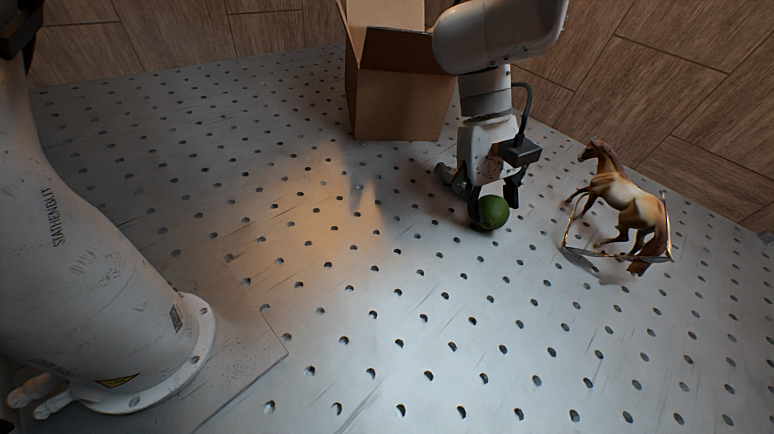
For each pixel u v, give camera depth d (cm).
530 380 36.4
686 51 59.7
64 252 16.3
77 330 19.1
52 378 26.2
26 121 15.4
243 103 68.8
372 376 35.0
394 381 34.0
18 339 17.0
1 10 17.3
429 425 31.6
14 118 14.4
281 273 41.0
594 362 39.2
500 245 50.8
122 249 20.9
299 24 91.1
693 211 66.8
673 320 45.7
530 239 52.9
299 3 87.3
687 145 66.0
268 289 39.1
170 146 55.1
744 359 43.0
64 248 16.2
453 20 31.8
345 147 63.2
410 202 54.7
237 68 80.1
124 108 60.7
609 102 72.5
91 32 61.3
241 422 29.4
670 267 53.5
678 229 61.5
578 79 74.8
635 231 58.9
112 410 27.2
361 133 64.6
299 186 53.1
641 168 74.0
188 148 55.4
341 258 44.1
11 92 15.7
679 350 42.3
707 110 61.4
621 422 34.7
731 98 58.4
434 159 65.2
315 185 53.9
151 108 62.4
